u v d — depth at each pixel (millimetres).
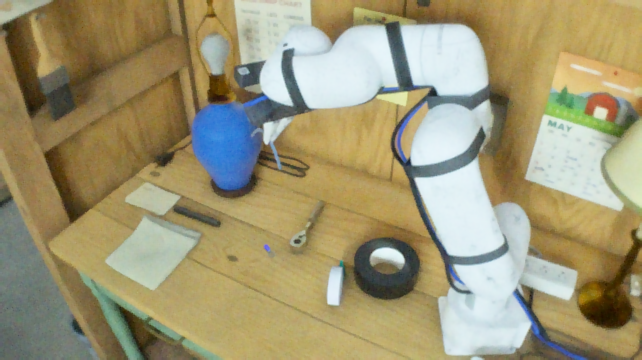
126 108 1234
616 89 825
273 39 1160
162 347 1437
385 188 1201
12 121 898
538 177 1011
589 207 986
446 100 603
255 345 849
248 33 1187
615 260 993
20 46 899
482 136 593
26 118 928
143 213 1129
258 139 1110
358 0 999
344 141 1232
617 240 990
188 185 1214
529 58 886
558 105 904
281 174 1248
